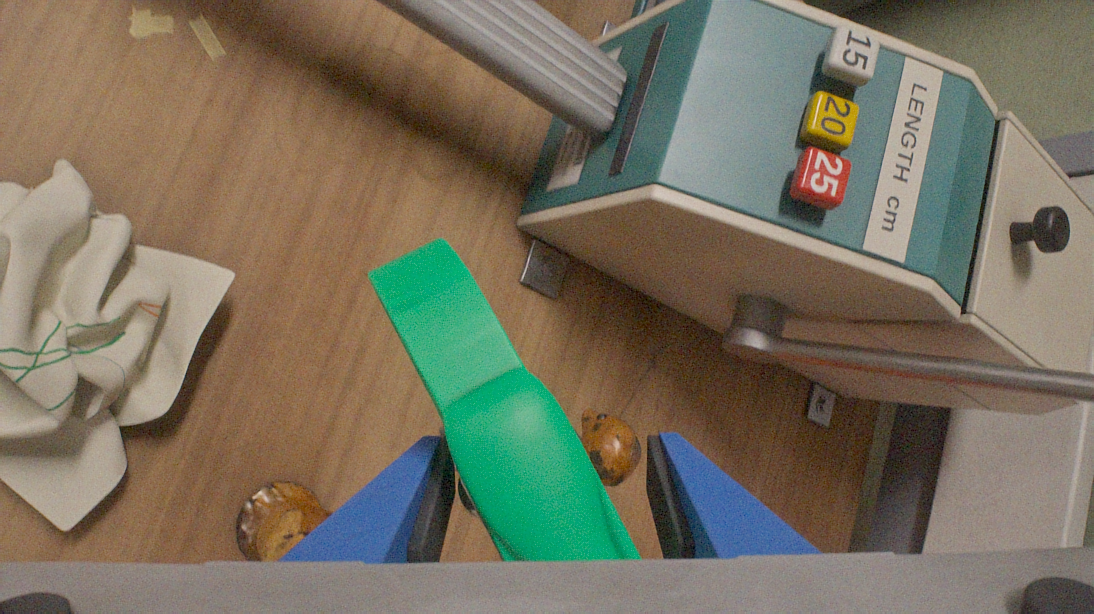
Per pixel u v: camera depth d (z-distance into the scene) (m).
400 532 0.090
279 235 0.391
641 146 0.381
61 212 0.299
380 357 0.420
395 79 0.427
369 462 0.416
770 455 0.601
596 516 0.102
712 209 0.360
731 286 0.450
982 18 0.817
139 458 0.353
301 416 0.396
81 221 0.307
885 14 0.943
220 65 0.375
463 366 0.106
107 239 0.318
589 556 0.100
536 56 0.379
